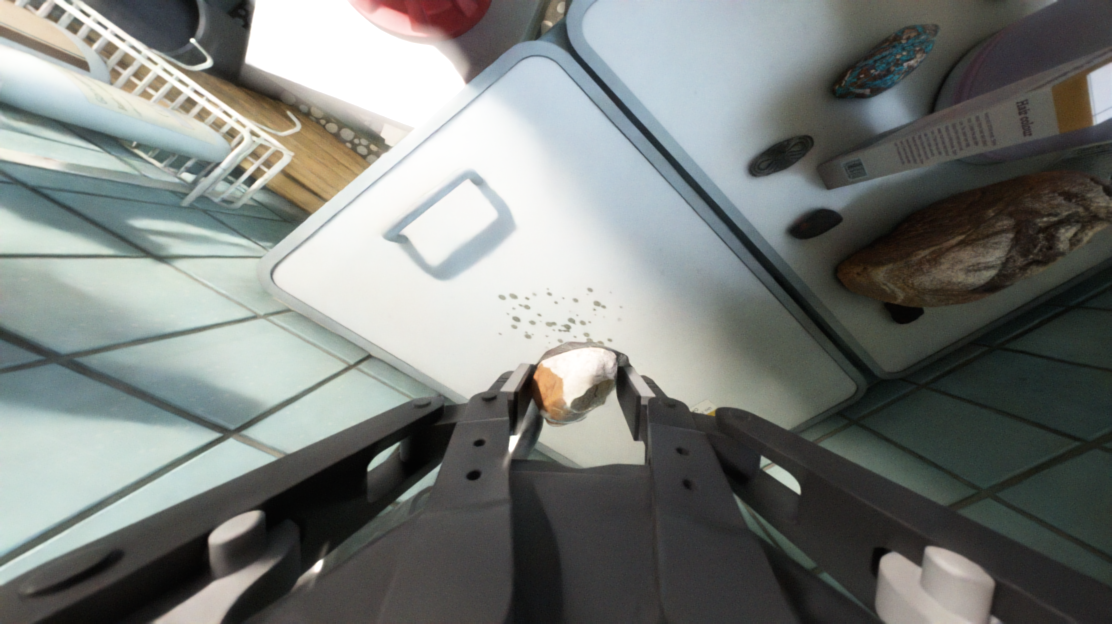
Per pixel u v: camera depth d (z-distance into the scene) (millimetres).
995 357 315
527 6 334
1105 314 291
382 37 334
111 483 126
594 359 97
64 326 159
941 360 345
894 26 228
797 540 52
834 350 327
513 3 332
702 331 309
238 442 168
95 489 122
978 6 227
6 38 230
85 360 153
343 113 456
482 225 256
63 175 235
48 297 164
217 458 156
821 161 258
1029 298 325
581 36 214
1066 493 218
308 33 328
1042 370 284
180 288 222
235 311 238
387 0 311
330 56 336
